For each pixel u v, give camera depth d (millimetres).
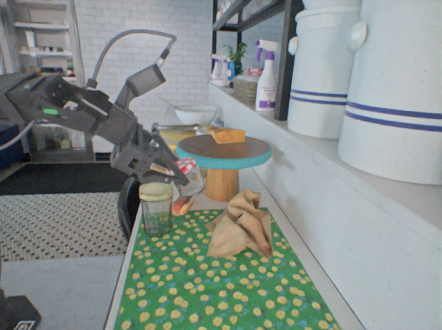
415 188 372
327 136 608
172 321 411
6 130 3146
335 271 489
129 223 880
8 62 3140
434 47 330
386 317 369
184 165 418
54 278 681
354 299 437
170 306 436
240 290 472
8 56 3120
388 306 365
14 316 567
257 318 421
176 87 3508
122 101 370
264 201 790
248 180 931
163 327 401
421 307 314
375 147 398
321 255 538
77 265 727
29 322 555
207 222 672
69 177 3126
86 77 3313
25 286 654
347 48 544
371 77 389
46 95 322
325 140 606
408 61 348
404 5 338
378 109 385
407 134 368
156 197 564
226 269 519
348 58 549
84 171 3311
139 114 3554
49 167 3392
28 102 325
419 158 370
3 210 2413
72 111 329
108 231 2172
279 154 756
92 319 577
